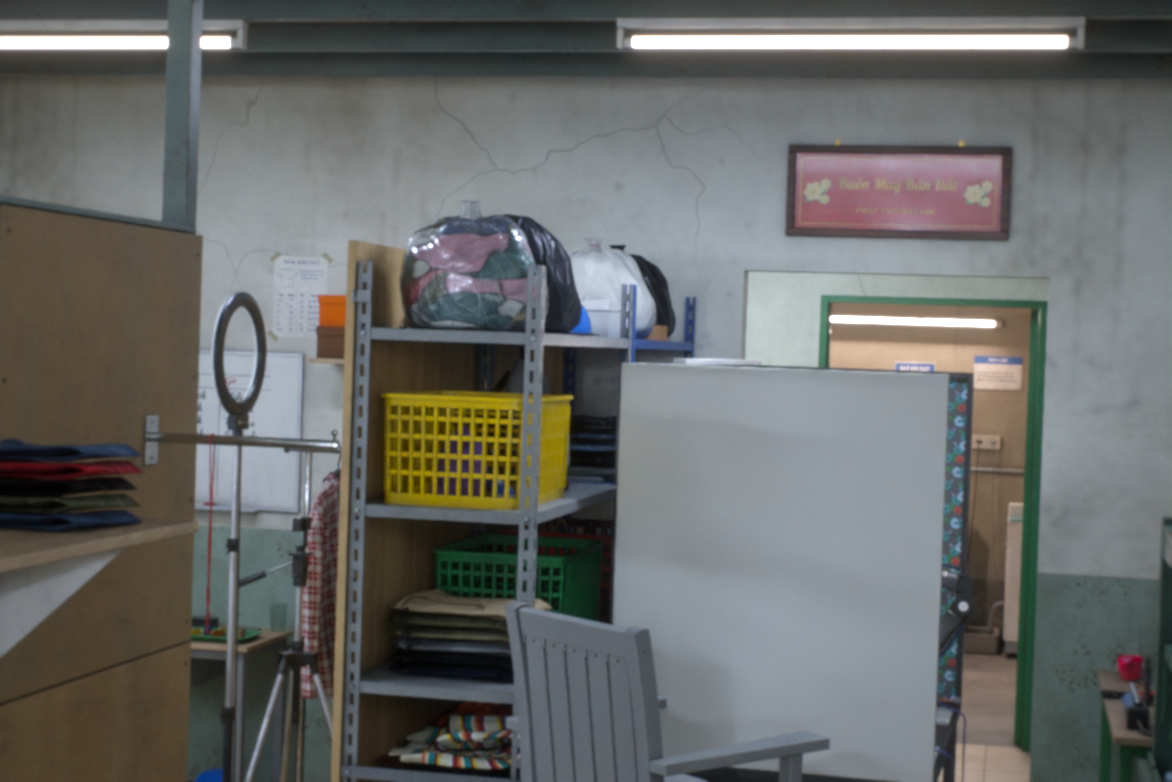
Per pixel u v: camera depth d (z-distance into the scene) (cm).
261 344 541.3
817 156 675.6
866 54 620.8
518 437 523.8
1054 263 659.6
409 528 522.3
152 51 618.4
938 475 494.5
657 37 525.4
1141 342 653.8
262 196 721.3
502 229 480.6
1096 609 658.3
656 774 412.2
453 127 704.9
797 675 504.0
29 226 308.0
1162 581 506.5
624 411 514.3
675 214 687.6
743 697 507.6
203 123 725.9
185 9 368.3
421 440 476.7
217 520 727.1
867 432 498.7
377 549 496.6
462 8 535.6
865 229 671.6
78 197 737.4
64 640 324.7
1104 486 657.1
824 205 675.4
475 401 473.3
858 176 672.7
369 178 712.1
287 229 719.3
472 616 485.0
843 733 501.3
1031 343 918.1
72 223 321.8
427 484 515.8
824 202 675.4
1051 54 608.3
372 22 596.5
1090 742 659.4
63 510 276.3
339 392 715.9
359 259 474.6
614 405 693.5
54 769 323.0
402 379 511.4
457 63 650.3
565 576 522.4
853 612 500.3
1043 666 662.4
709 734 510.0
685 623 511.1
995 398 1241.9
